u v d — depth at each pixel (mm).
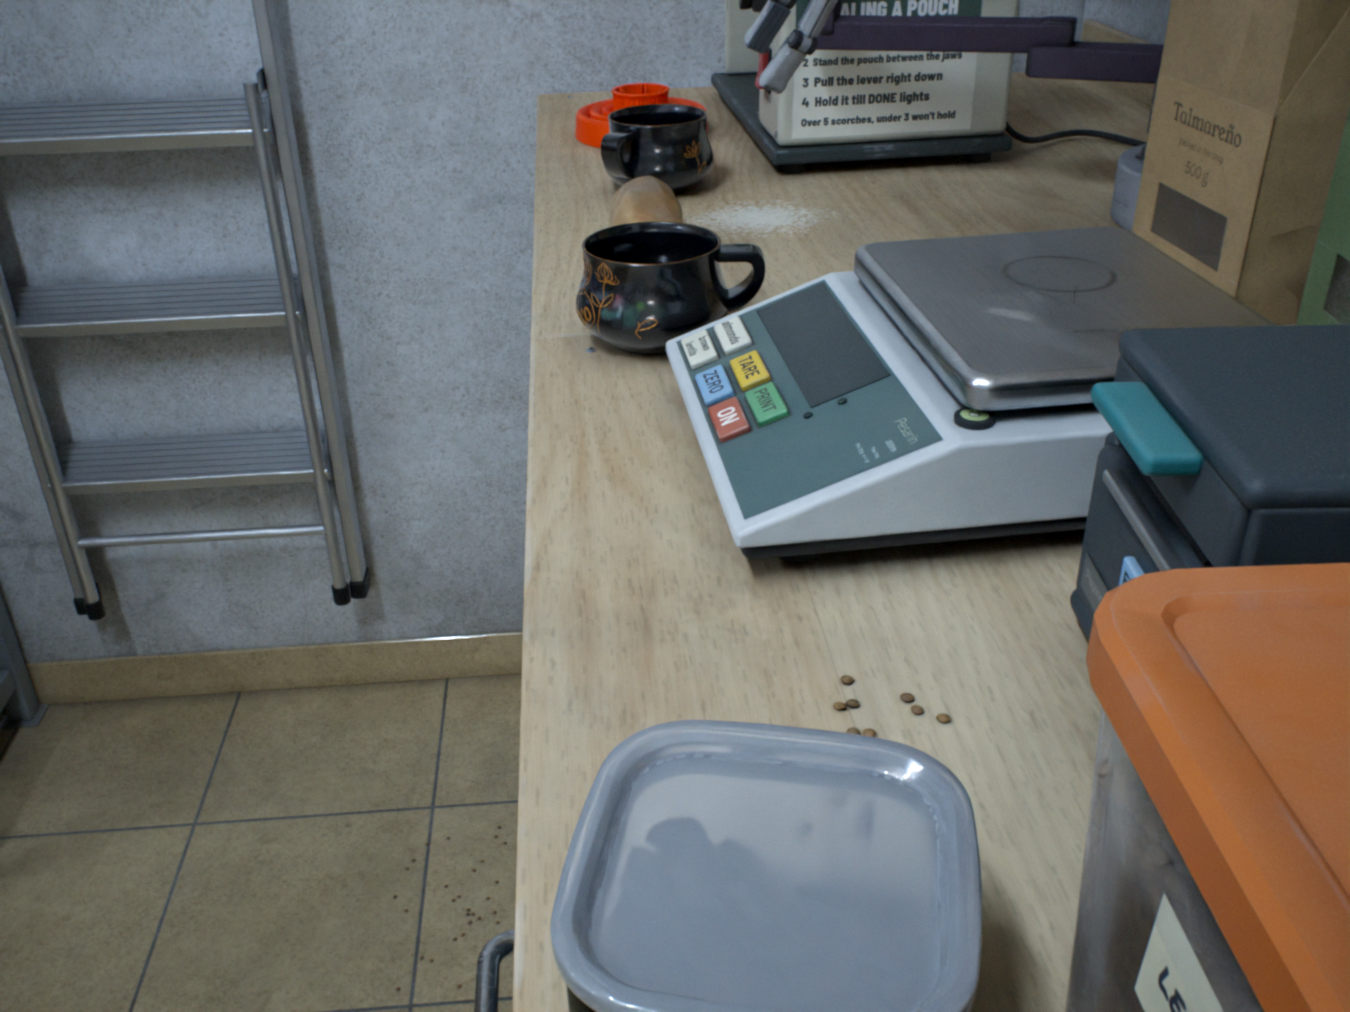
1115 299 619
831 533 551
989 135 1172
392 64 1529
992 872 412
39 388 1706
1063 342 574
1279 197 770
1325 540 368
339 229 1626
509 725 1882
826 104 1135
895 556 583
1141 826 287
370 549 1868
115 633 1911
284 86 1492
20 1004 1467
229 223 1612
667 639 531
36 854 1678
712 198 1110
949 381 568
